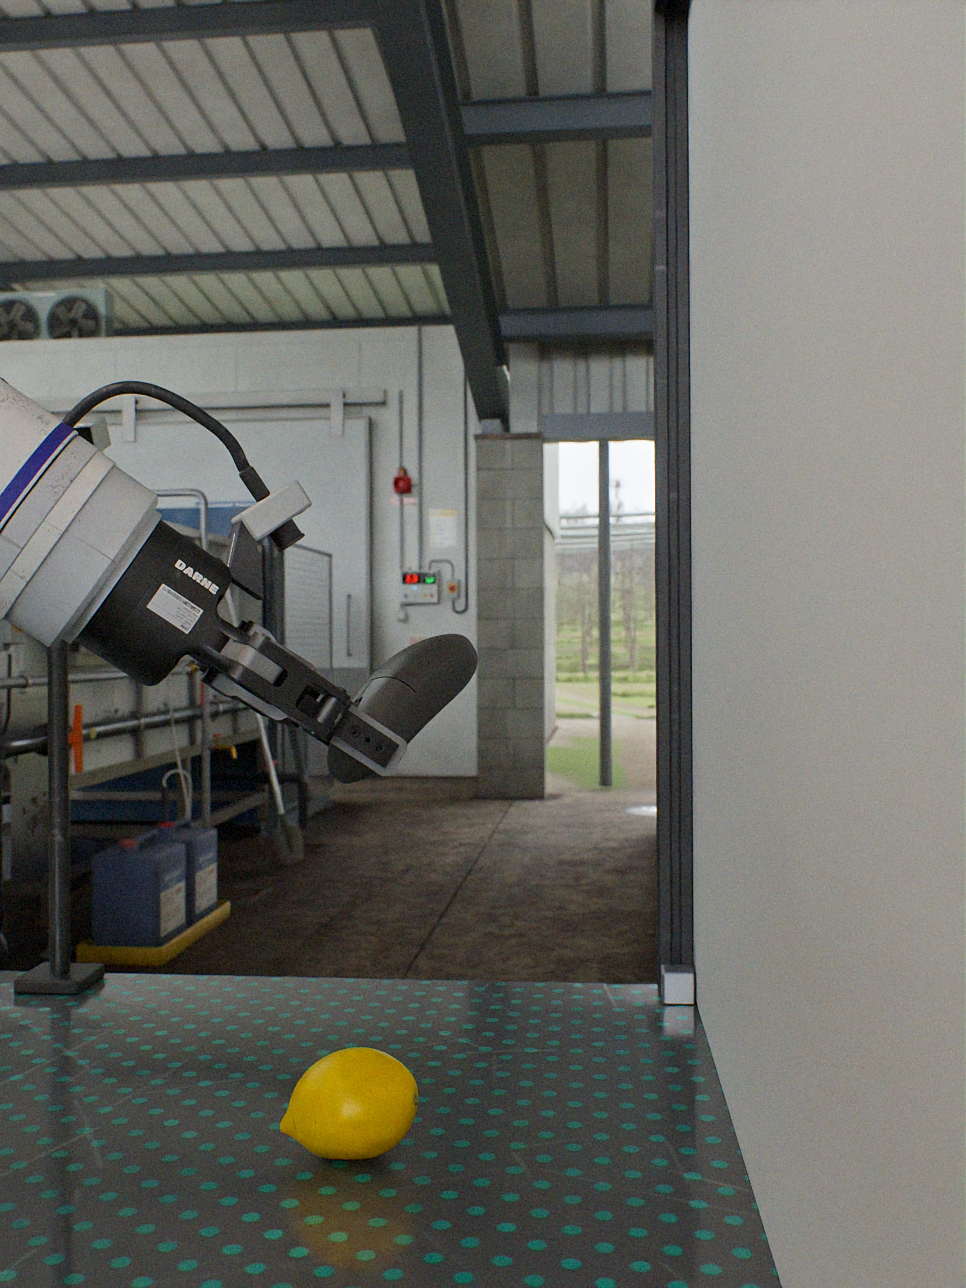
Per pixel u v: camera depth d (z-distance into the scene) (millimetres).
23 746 3569
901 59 345
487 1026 966
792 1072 542
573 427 8015
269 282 13670
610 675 8511
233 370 9571
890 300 360
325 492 9371
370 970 3894
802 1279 518
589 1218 645
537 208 6975
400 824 6950
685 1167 707
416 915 4664
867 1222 396
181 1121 779
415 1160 719
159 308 14507
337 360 9474
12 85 9661
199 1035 948
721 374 808
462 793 8322
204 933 4365
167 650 591
